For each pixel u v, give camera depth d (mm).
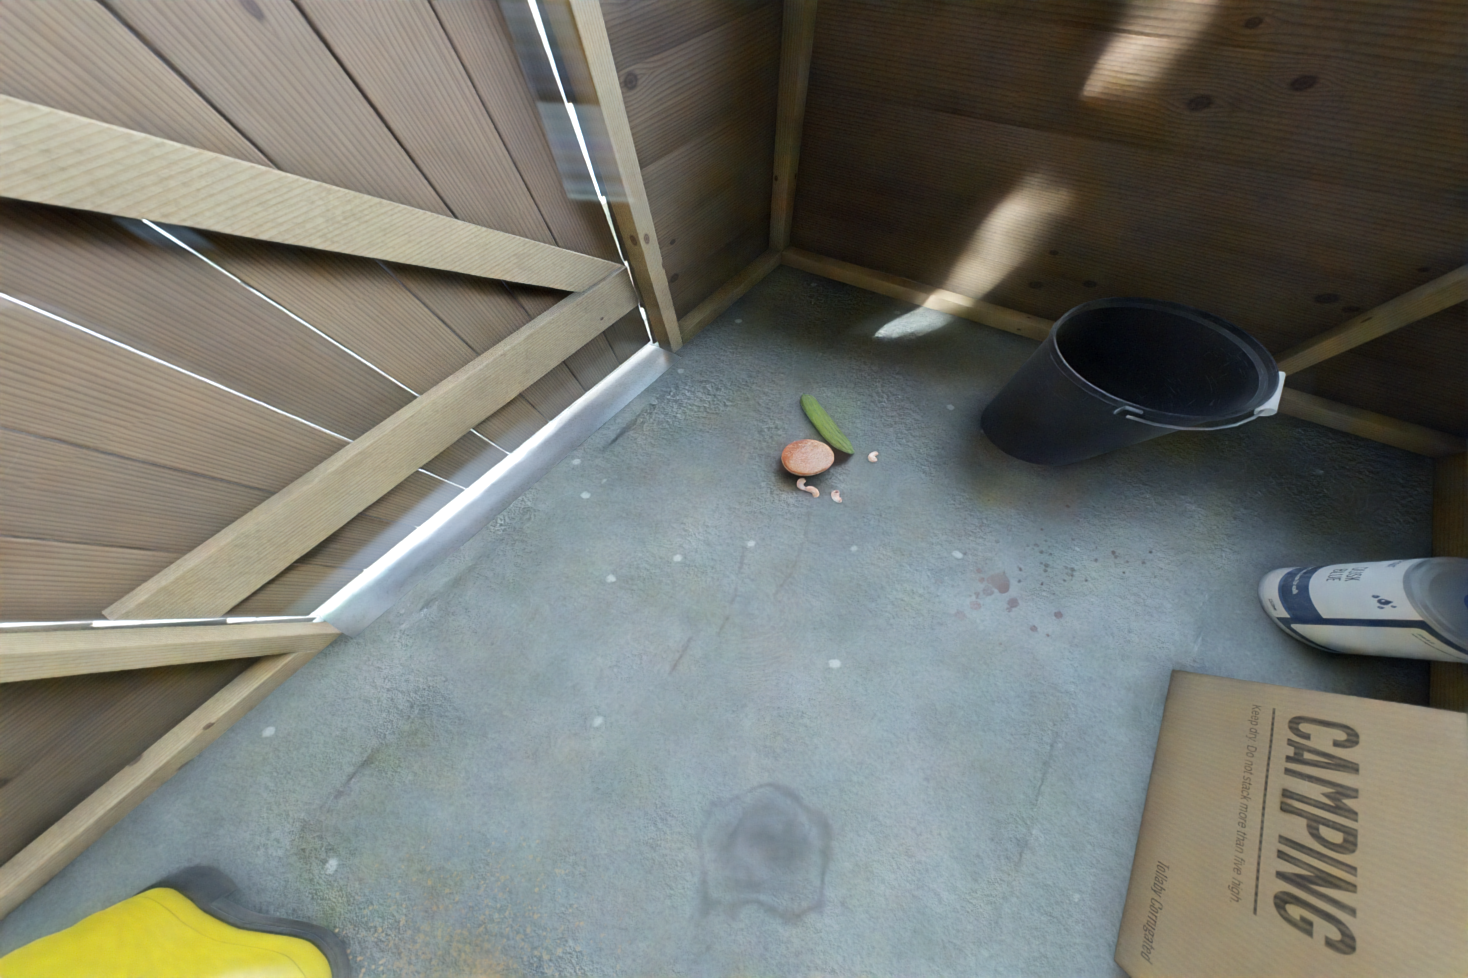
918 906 468
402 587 654
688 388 844
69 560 374
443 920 470
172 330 338
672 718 562
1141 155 588
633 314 786
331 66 320
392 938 464
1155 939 424
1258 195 570
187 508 420
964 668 585
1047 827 499
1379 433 737
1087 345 682
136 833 514
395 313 461
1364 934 320
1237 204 587
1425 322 605
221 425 401
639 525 700
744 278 953
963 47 576
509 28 389
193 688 527
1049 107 589
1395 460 732
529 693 580
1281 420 778
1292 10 439
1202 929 399
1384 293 598
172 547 430
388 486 567
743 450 769
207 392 378
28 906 483
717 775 531
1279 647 590
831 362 871
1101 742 540
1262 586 626
